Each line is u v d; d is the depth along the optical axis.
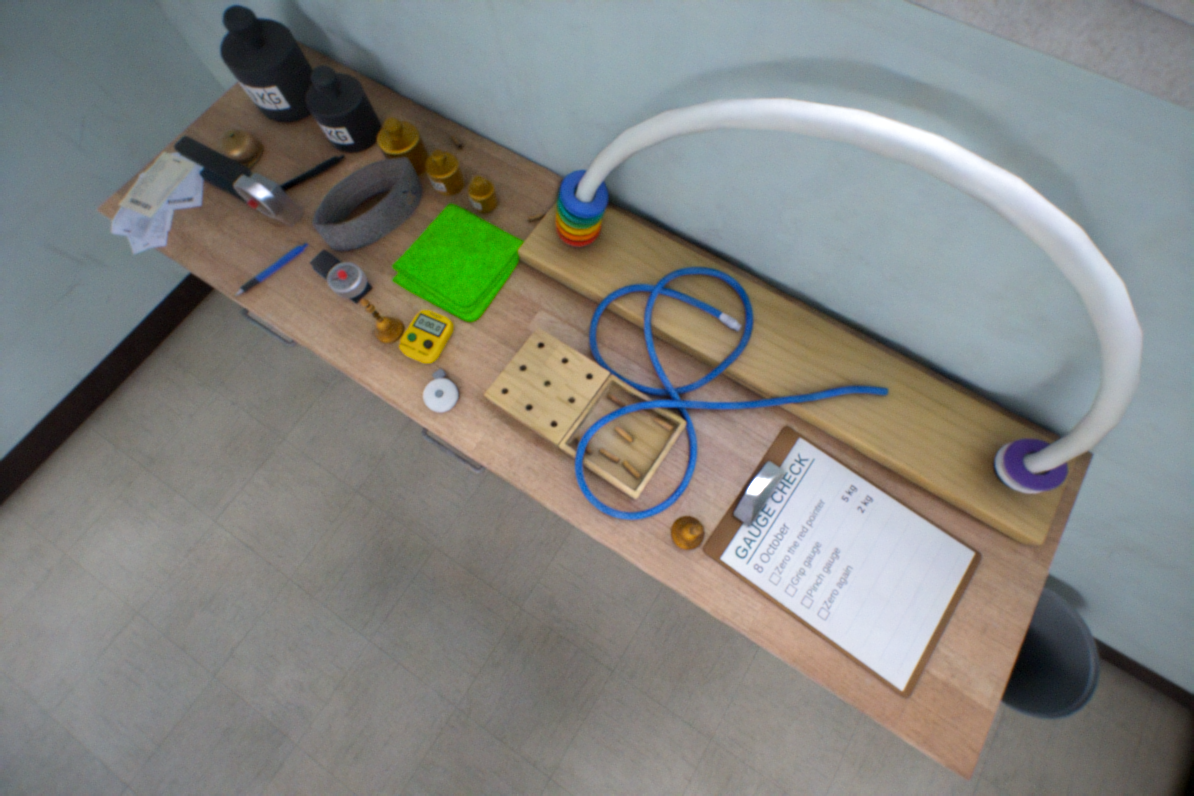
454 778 1.270
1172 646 1.075
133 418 1.561
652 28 0.553
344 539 1.445
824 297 0.764
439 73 0.824
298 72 0.859
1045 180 0.466
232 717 1.319
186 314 1.652
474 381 0.763
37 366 1.383
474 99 0.830
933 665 0.642
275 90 0.853
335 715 1.316
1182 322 0.507
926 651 0.643
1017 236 0.523
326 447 1.524
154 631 1.383
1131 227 0.461
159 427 1.551
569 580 1.404
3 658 1.370
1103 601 1.075
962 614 0.658
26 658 1.369
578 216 0.691
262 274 0.811
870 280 0.684
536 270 0.816
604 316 0.790
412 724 1.307
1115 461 0.715
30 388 1.397
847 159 0.555
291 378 1.591
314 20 0.895
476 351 0.777
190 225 0.853
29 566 1.439
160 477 1.506
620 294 0.756
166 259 1.516
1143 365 0.568
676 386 0.755
